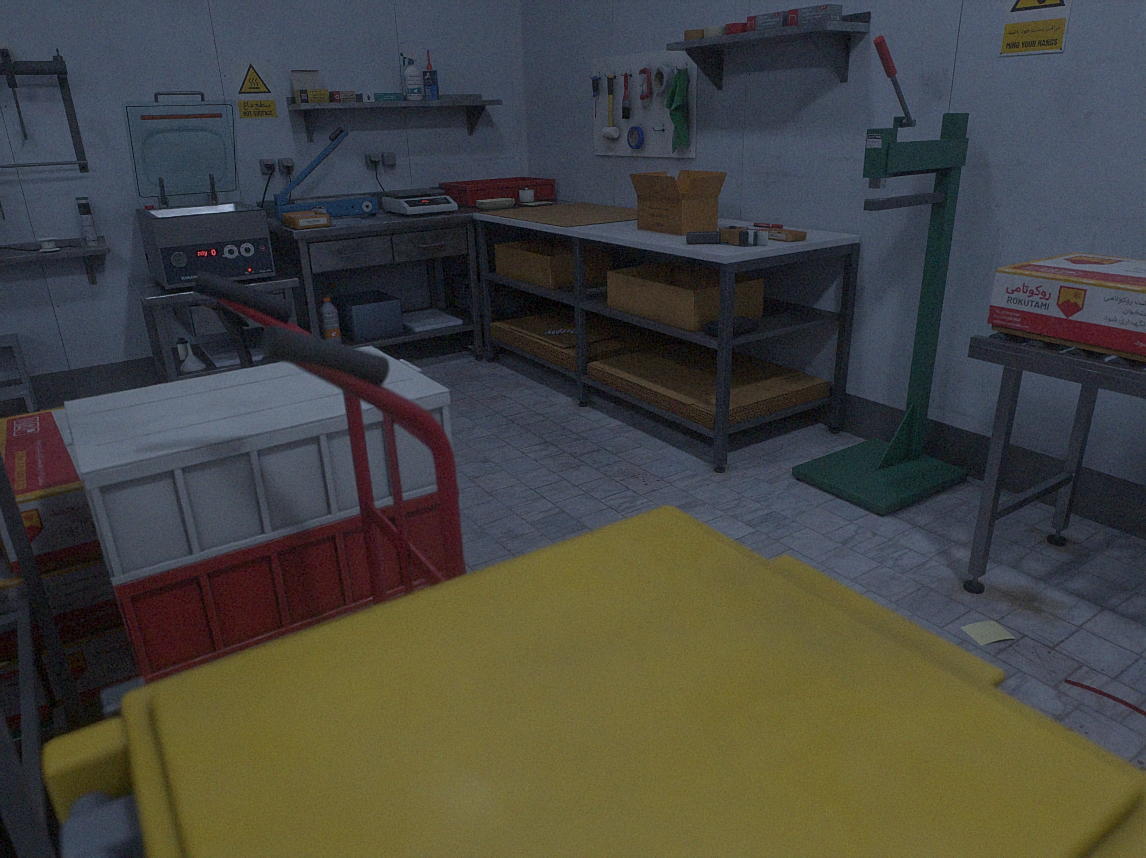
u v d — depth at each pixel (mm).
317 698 553
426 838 442
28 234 3859
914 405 2991
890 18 2869
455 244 4381
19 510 1441
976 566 2270
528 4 4766
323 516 1400
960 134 2634
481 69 4870
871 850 425
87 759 537
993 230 2731
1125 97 2314
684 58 3765
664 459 3257
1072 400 2636
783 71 3318
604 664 579
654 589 669
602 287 3983
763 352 3783
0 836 1334
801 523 2716
